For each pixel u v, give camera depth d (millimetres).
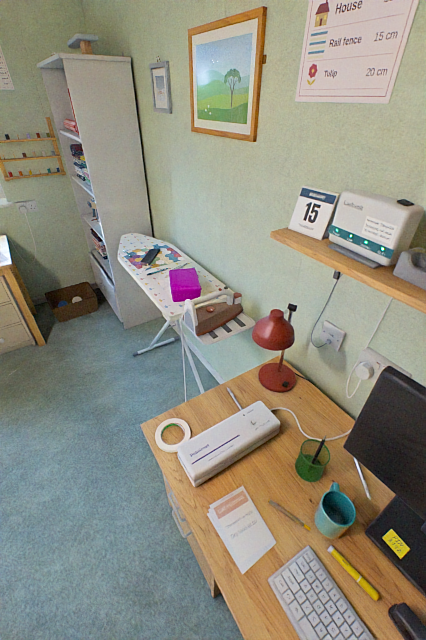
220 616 1161
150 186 2028
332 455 930
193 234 1721
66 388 2059
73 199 2588
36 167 2334
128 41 1626
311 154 896
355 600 663
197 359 2290
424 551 724
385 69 663
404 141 681
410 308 795
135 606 1182
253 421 935
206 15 1074
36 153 2289
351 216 696
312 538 756
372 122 725
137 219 2127
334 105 789
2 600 1195
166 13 1265
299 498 831
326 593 657
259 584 684
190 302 1123
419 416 613
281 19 837
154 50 1437
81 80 1572
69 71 1528
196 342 2261
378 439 725
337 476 879
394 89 665
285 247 1119
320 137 853
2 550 1326
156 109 1576
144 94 1669
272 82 930
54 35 2013
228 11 984
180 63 1297
